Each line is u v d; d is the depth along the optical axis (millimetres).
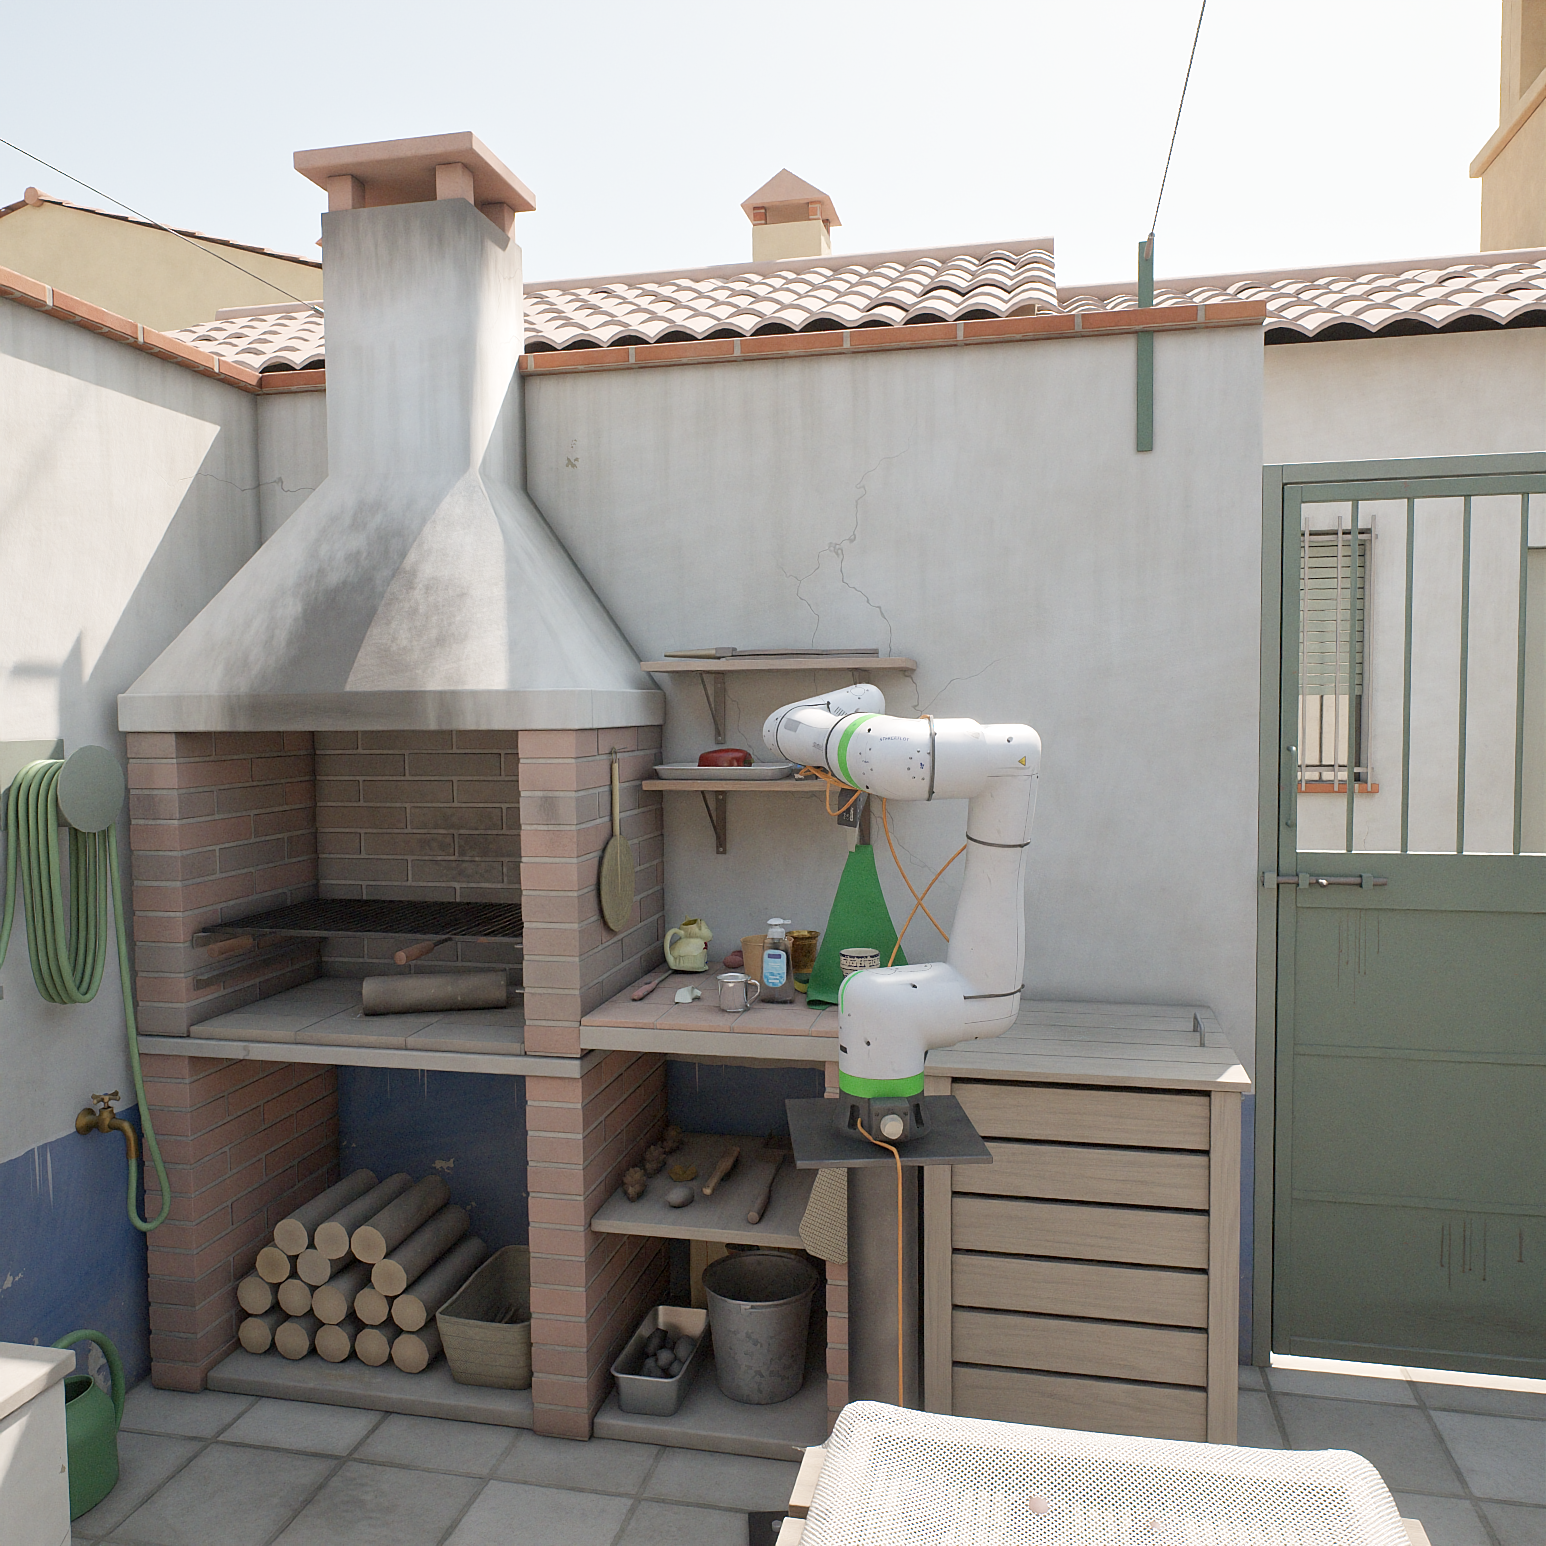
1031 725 2754
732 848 2917
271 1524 2235
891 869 2840
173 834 2591
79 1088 2546
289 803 2966
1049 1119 2257
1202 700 2675
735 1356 2524
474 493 2646
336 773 3052
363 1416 2573
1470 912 2598
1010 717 2763
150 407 2743
